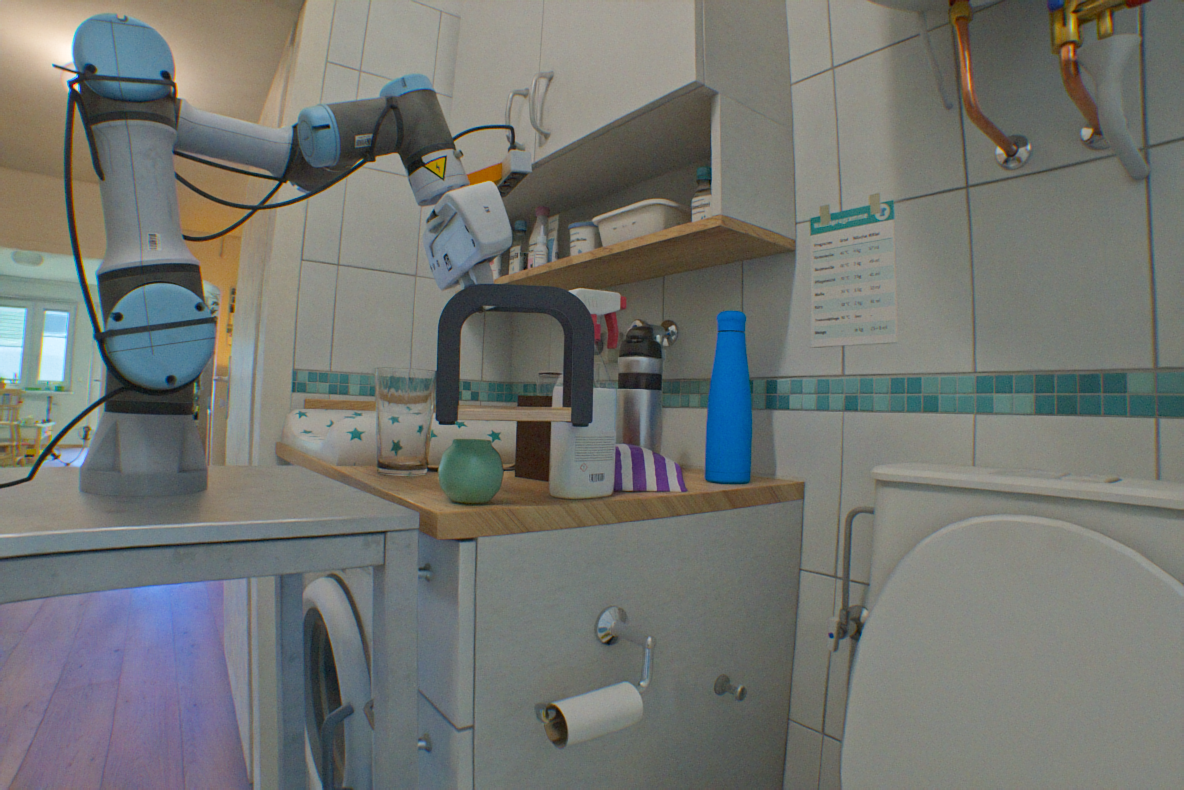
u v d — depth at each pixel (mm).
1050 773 511
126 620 2356
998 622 569
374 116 612
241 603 1542
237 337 1964
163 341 477
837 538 903
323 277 1413
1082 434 646
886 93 871
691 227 930
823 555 919
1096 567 510
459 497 695
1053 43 553
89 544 406
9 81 2837
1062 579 530
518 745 635
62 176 4152
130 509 485
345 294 1445
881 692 652
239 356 1834
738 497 858
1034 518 561
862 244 899
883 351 865
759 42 967
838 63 939
